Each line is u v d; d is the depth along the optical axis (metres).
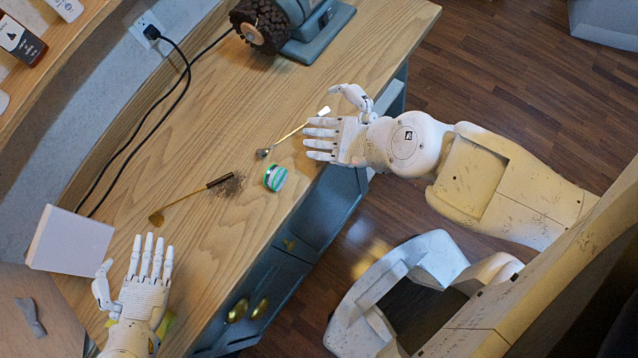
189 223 0.673
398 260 1.106
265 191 0.665
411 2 0.763
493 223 0.298
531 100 1.526
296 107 0.717
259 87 0.754
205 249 0.648
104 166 0.774
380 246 1.444
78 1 0.461
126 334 0.377
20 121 0.440
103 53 0.629
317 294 1.425
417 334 0.407
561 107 1.481
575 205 0.261
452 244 1.033
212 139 0.731
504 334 0.120
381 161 0.403
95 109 0.687
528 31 1.664
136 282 0.484
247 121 0.729
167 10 0.704
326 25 0.726
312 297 1.424
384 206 1.499
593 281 0.083
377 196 1.520
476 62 1.655
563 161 1.394
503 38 1.677
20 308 0.555
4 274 0.599
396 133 0.375
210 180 0.697
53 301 0.666
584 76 1.508
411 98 1.653
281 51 0.754
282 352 1.365
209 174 0.702
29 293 0.617
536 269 0.141
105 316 0.639
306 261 1.284
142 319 0.429
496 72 1.614
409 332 0.423
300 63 0.756
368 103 0.467
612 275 0.076
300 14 0.639
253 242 0.634
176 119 0.772
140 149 0.765
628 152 1.328
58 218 0.549
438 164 0.355
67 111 0.625
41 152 0.613
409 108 1.637
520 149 0.286
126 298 0.448
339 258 1.460
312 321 1.389
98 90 0.668
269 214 0.647
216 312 0.610
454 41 1.724
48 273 0.744
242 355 1.389
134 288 0.468
